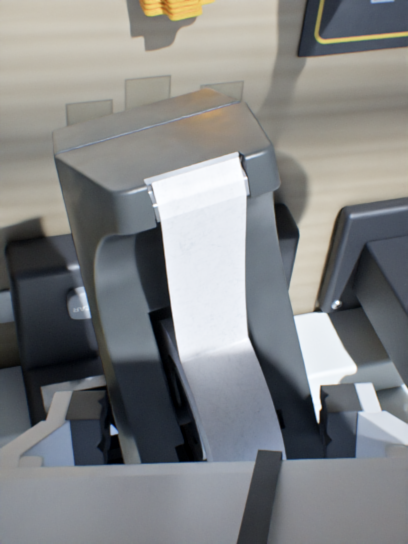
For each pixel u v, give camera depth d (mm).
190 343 214
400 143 564
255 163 174
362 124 541
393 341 585
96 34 441
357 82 515
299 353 236
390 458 192
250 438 215
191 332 211
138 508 178
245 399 214
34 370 564
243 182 176
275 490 176
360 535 169
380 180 584
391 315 582
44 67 446
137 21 442
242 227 186
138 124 212
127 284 213
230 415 213
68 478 187
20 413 581
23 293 513
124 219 172
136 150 192
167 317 257
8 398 589
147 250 205
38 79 450
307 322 659
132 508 178
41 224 523
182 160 178
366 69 510
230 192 176
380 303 596
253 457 217
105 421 241
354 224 588
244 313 213
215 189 174
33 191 503
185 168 174
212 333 214
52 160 490
